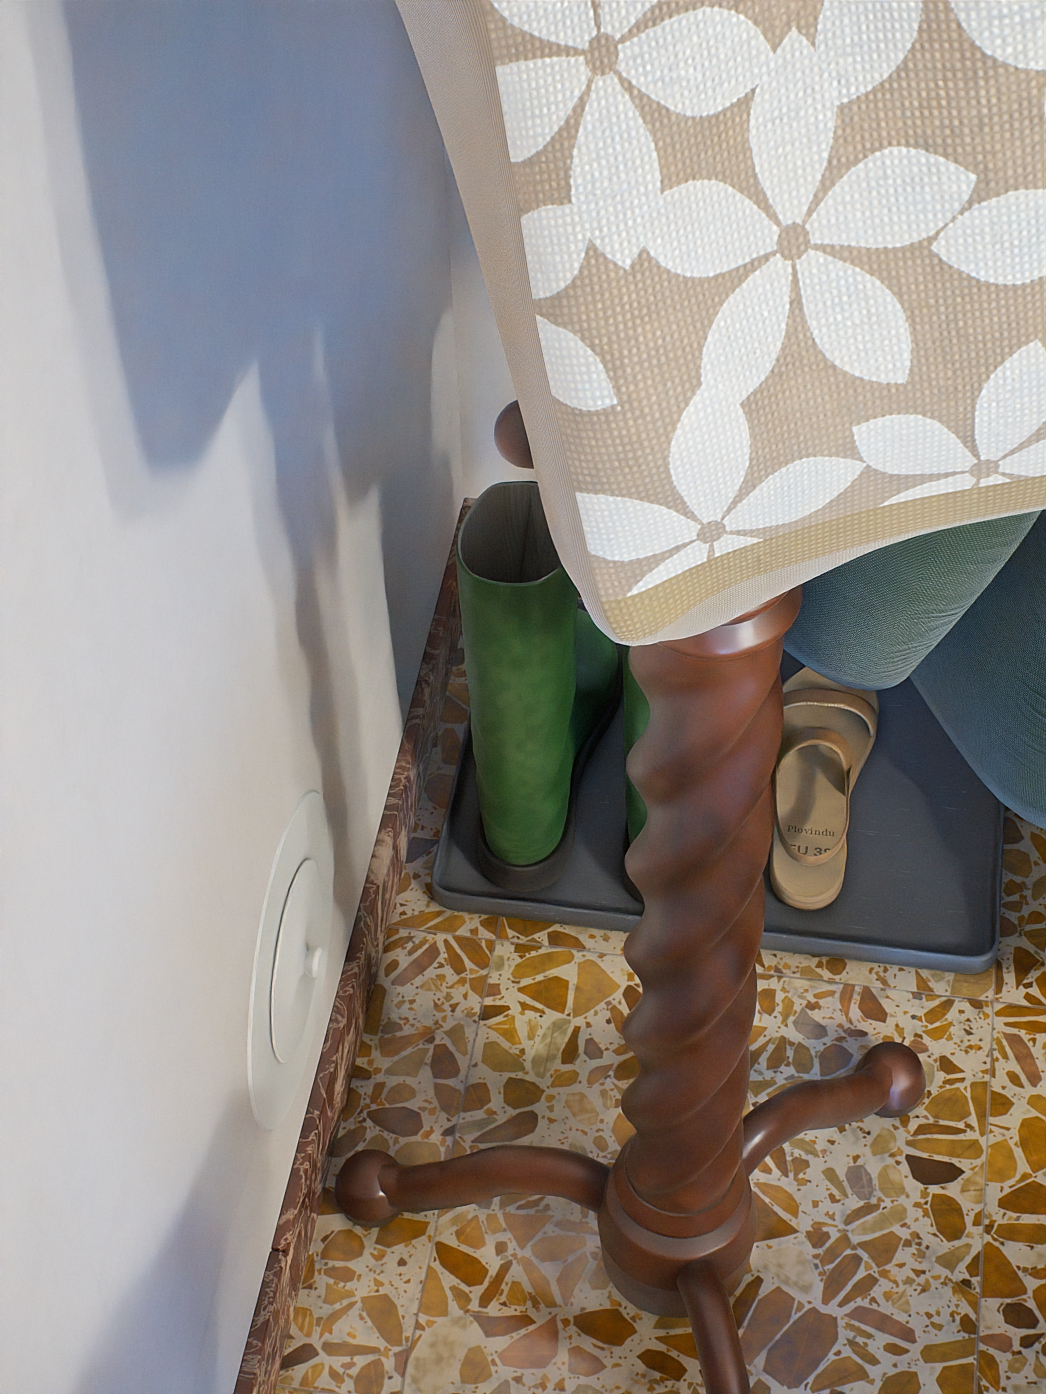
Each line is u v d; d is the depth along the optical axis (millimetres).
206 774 1362
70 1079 1166
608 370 823
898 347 820
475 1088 1860
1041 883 1977
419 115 1768
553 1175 1660
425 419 1934
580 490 866
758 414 837
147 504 1188
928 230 791
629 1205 1611
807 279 805
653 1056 1470
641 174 782
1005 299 807
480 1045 1885
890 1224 1778
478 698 1805
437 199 1878
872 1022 1892
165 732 1267
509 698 1788
